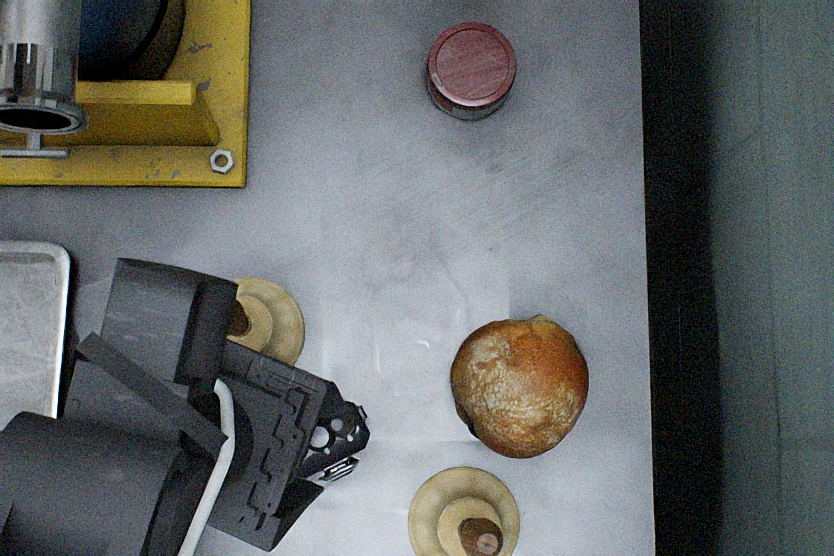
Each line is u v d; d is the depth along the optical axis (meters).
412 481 0.783
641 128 0.829
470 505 0.728
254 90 0.822
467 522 0.661
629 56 0.837
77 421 0.457
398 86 0.827
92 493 0.400
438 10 0.837
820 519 0.669
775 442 0.745
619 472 0.790
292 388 0.579
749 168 0.802
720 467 0.863
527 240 0.813
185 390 0.456
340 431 0.554
